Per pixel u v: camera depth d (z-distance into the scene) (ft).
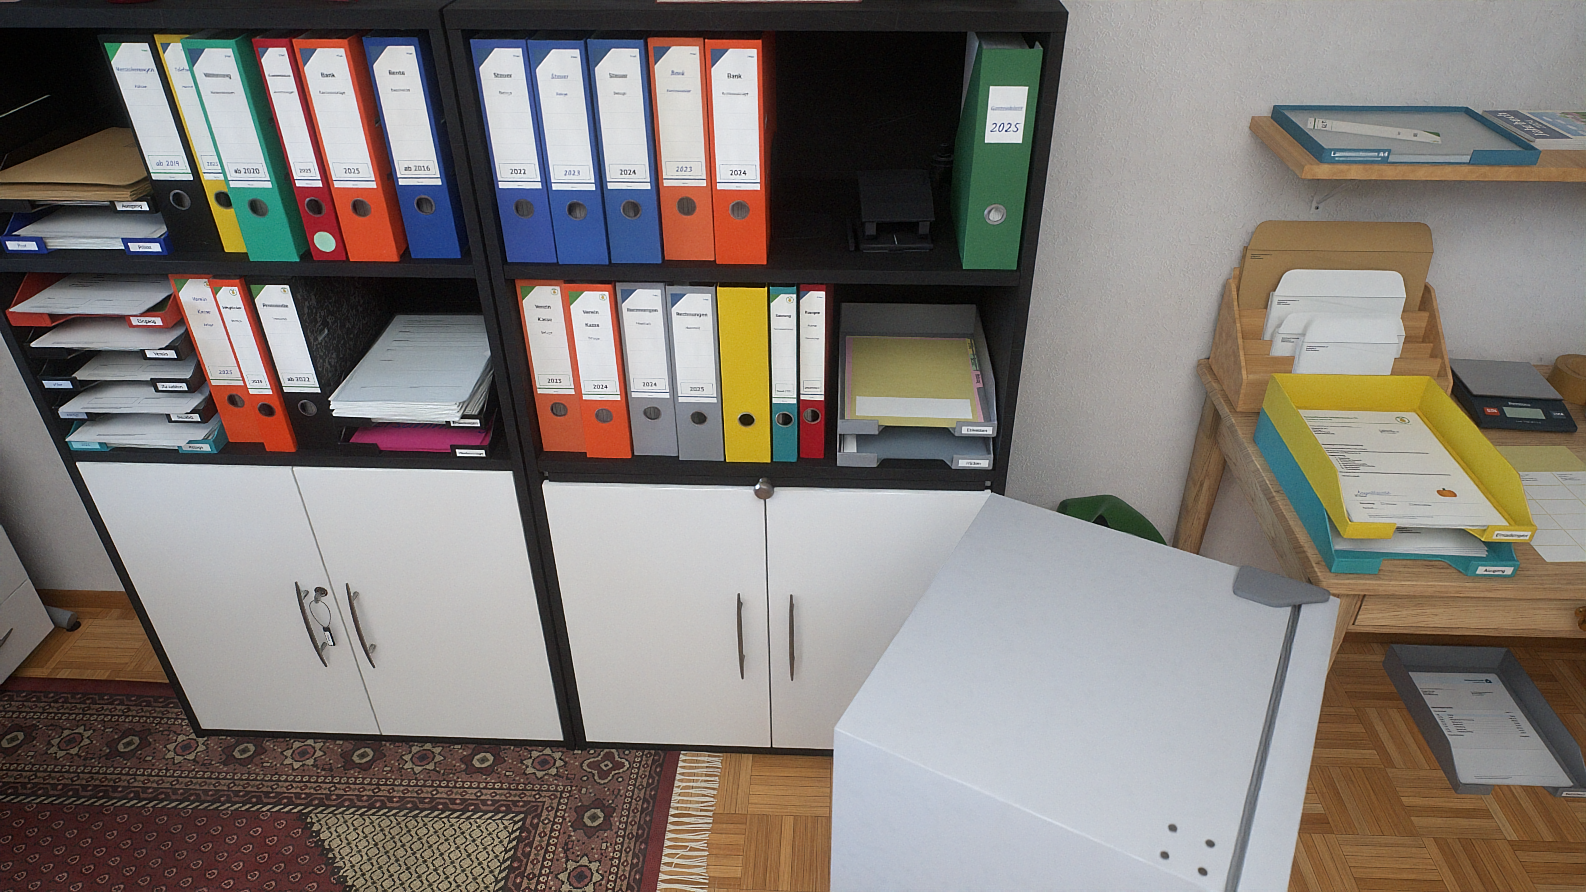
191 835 6.509
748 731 6.861
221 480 5.885
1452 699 7.376
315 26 4.471
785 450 5.663
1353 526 4.730
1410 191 6.004
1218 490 7.231
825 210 5.643
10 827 6.563
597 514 5.901
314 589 6.312
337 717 6.966
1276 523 5.675
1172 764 3.517
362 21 4.451
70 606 8.271
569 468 5.738
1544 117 5.551
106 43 4.665
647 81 4.620
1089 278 6.393
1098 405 6.893
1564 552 5.001
